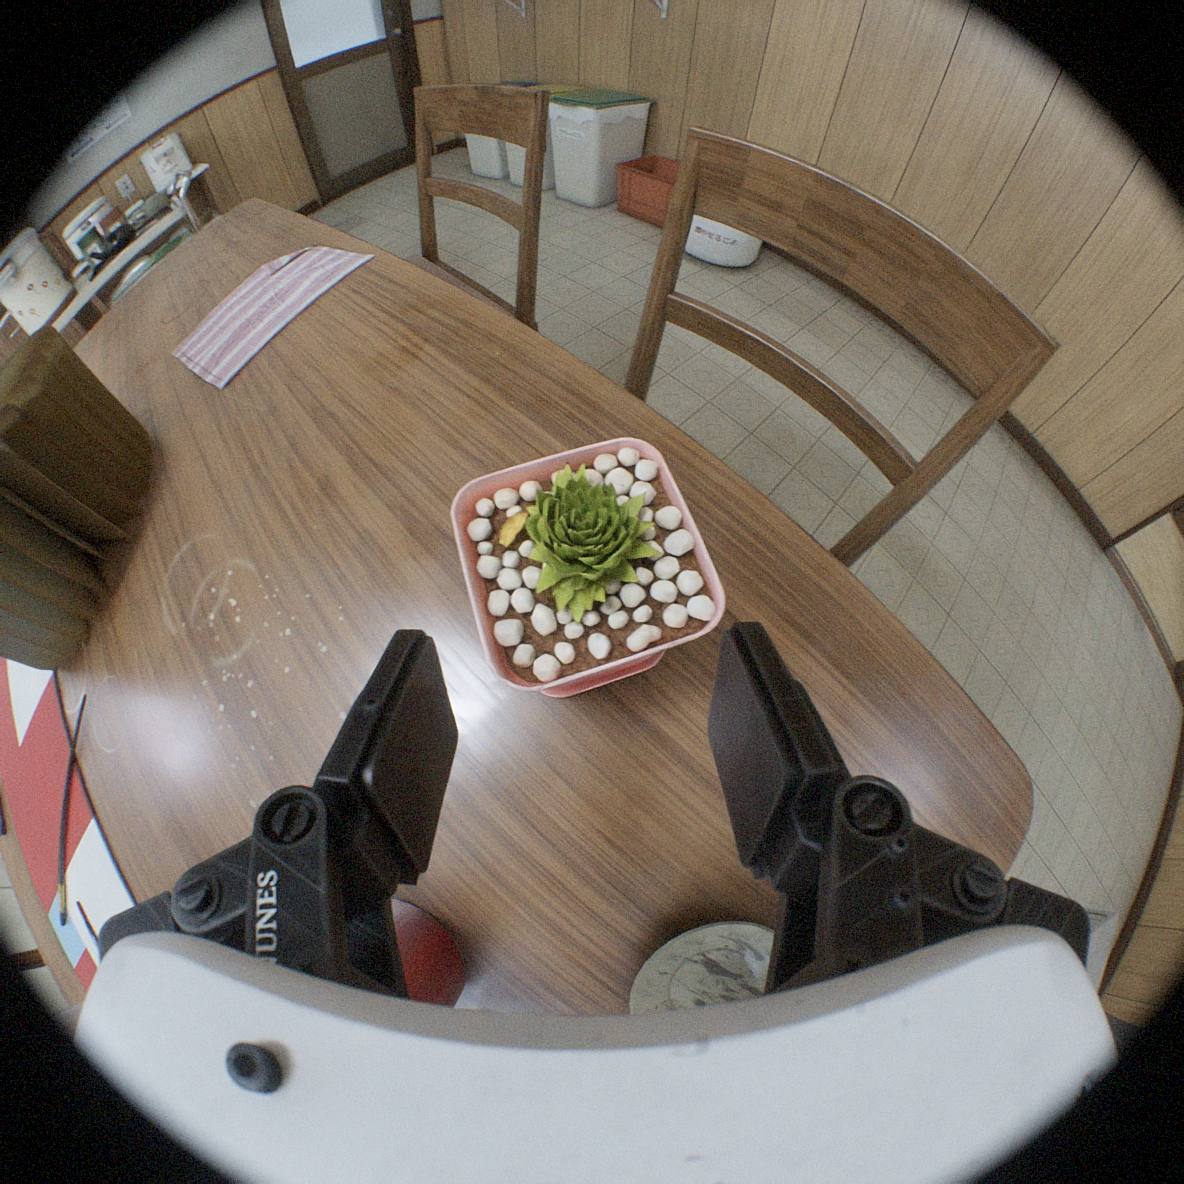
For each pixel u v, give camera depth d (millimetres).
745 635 82
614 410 276
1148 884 622
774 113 979
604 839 198
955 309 271
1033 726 923
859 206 265
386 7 787
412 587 235
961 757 211
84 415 170
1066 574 1096
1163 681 964
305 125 1242
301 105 1105
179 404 284
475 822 198
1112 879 710
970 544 1103
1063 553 1124
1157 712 918
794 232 333
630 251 1470
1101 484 1027
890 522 459
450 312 309
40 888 119
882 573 1057
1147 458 776
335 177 1703
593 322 1305
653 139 1390
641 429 272
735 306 1372
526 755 210
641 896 189
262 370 292
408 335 300
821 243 324
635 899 188
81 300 412
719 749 90
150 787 183
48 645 169
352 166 1717
